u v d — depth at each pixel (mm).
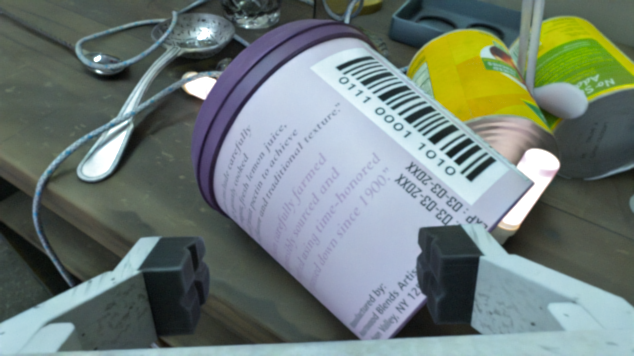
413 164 128
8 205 687
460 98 212
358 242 128
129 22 395
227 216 194
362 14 447
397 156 130
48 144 261
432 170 127
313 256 140
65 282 899
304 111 140
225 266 205
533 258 223
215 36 386
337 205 131
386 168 129
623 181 276
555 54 268
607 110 233
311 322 187
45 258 824
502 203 123
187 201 234
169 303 84
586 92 235
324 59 150
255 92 146
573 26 280
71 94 302
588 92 234
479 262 81
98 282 77
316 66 147
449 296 85
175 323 86
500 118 194
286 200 140
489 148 144
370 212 127
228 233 220
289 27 160
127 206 228
